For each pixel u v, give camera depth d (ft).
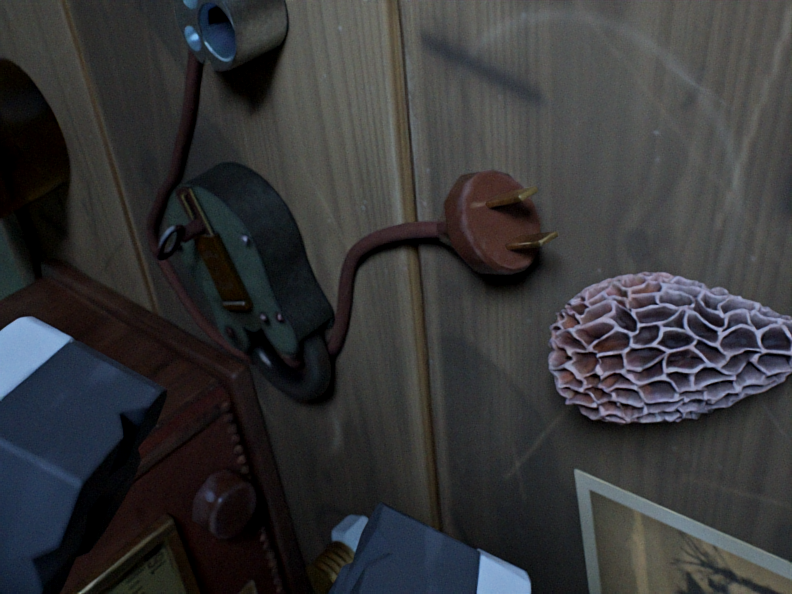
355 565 0.238
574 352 0.665
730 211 0.641
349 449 1.255
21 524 0.210
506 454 0.983
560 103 0.704
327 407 1.240
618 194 0.705
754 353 0.607
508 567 0.241
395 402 1.104
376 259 0.989
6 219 1.908
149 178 1.306
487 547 1.106
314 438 1.318
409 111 0.838
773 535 0.757
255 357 1.216
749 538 0.778
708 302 0.639
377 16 0.808
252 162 1.079
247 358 1.318
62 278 1.705
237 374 1.347
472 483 1.062
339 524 1.328
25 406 0.216
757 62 0.577
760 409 0.704
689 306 0.631
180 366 1.428
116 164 1.370
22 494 0.207
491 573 0.235
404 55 0.808
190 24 0.901
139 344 1.503
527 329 0.860
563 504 0.951
